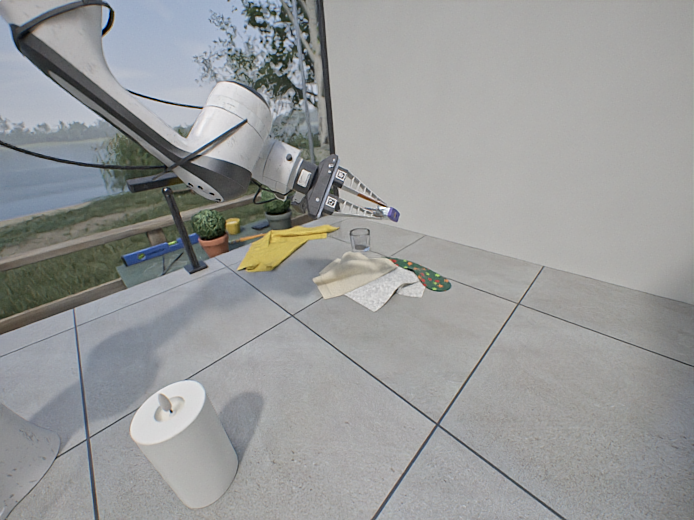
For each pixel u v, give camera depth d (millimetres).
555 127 666
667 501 320
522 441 387
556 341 545
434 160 916
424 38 798
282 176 487
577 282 717
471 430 405
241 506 342
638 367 481
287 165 481
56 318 721
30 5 245
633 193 613
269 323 649
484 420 416
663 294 641
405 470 365
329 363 532
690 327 555
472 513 322
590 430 394
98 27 285
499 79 708
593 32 567
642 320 581
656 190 587
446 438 397
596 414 414
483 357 521
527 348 534
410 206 1055
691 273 597
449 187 915
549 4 596
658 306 616
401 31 836
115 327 672
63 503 356
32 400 500
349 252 916
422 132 909
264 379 508
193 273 896
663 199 585
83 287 3623
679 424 394
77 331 668
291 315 670
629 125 580
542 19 612
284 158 480
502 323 600
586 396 440
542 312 623
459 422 416
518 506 325
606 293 669
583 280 723
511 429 402
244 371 528
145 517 338
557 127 663
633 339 537
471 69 744
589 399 435
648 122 560
